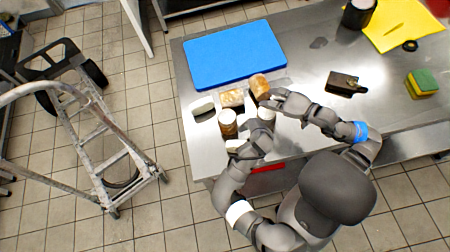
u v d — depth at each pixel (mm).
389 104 995
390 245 1553
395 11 1196
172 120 2120
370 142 785
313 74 1096
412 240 1552
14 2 2689
